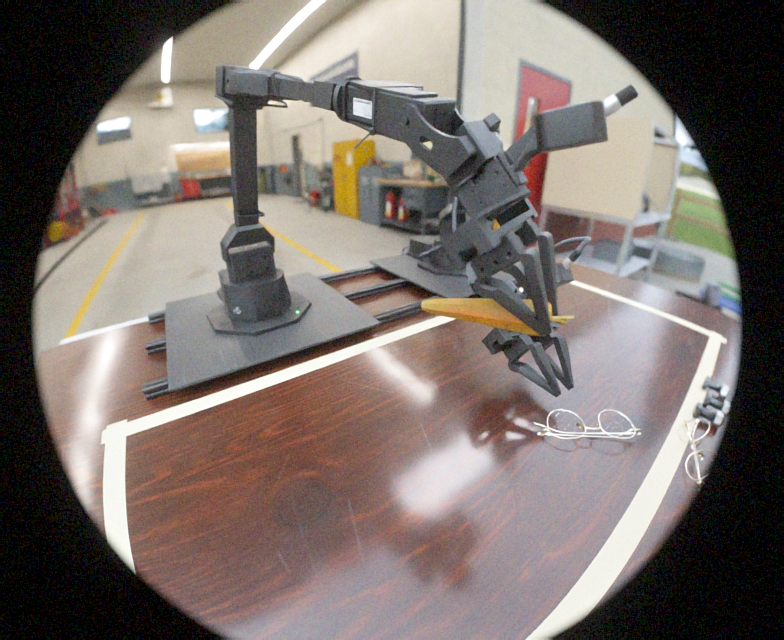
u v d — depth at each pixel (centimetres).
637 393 46.0
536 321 25.5
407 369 52.4
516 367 42.8
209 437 38.8
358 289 79.3
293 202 997.0
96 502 28.4
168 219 777.7
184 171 1135.7
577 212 289.0
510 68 239.6
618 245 326.9
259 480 33.6
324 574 25.2
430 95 24.8
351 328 59.7
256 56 858.0
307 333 57.9
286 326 60.3
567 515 29.5
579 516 29.3
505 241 22.5
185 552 25.7
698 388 45.9
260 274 61.8
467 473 34.8
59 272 401.6
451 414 43.2
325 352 57.0
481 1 201.0
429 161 24.9
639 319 69.2
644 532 26.5
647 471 33.2
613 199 256.8
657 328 65.2
